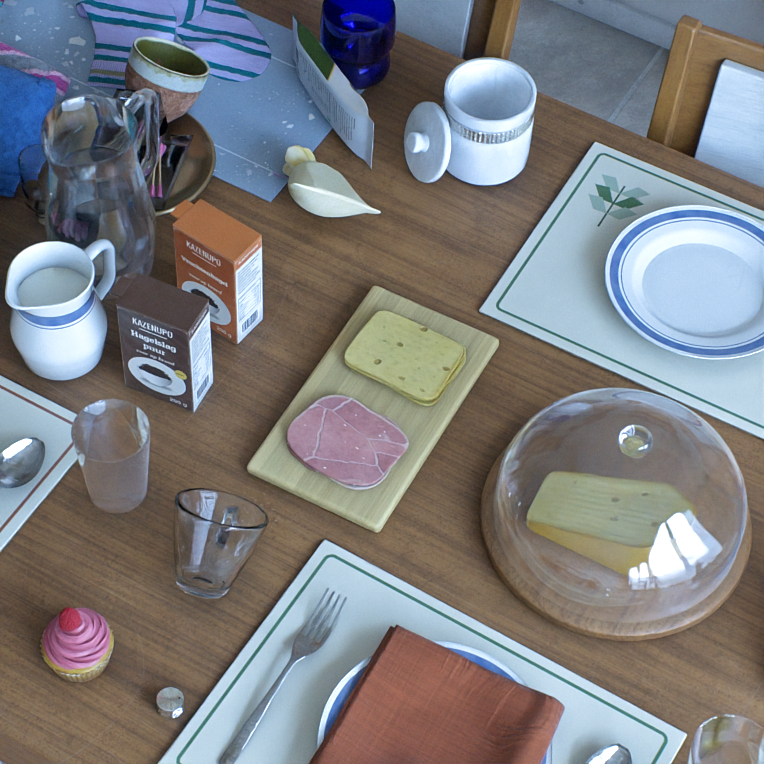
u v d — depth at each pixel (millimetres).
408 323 2050
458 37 2398
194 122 2221
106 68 2276
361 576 1894
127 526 1924
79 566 1896
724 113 2247
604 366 2053
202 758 1778
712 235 2144
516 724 1783
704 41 2202
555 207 2179
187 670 1835
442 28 2409
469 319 2089
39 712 1805
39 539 1912
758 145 2262
